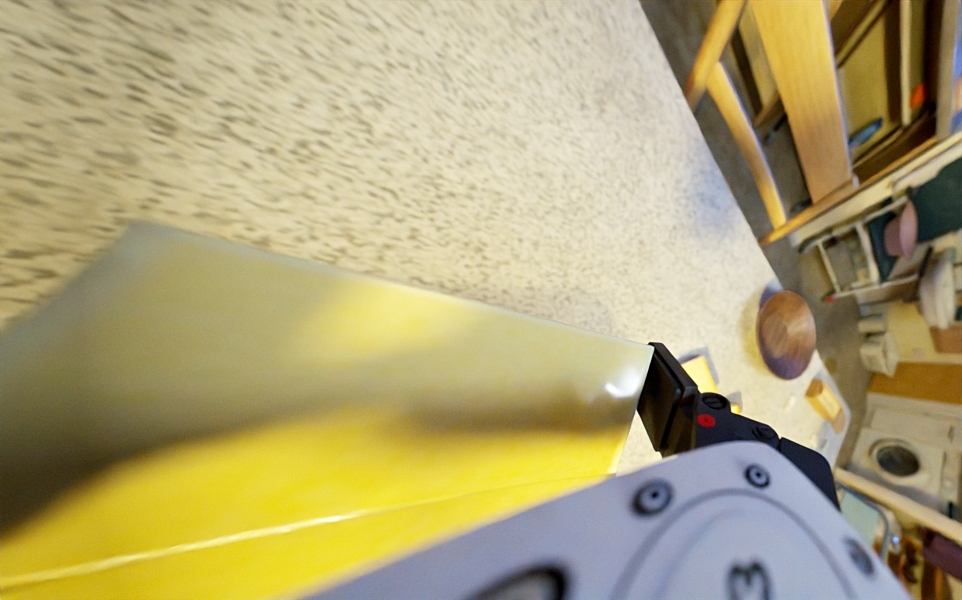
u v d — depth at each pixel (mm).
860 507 1036
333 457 54
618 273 357
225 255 50
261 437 51
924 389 2448
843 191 629
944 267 1669
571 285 323
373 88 258
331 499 54
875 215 1429
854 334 2539
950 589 1924
